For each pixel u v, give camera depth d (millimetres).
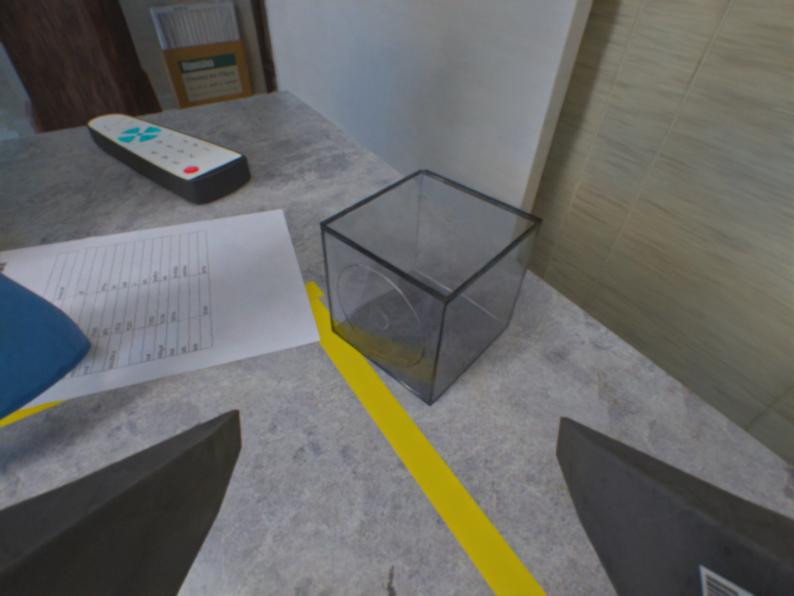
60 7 1409
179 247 309
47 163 398
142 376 228
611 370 238
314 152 426
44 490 185
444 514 181
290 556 169
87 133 447
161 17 2062
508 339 253
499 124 664
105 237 316
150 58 2210
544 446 204
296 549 170
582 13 521
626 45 593
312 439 205
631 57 592
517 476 194
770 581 51
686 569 63
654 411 219
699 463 200
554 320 265
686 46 535
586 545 174
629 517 74
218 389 224
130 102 1653
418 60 750
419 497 186
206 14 2167
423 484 190
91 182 375
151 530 69
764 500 188
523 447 204
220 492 90
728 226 572
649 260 682
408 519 179
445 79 717
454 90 711
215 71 2318
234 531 175
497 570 166
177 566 76
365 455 199
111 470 69
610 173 680
